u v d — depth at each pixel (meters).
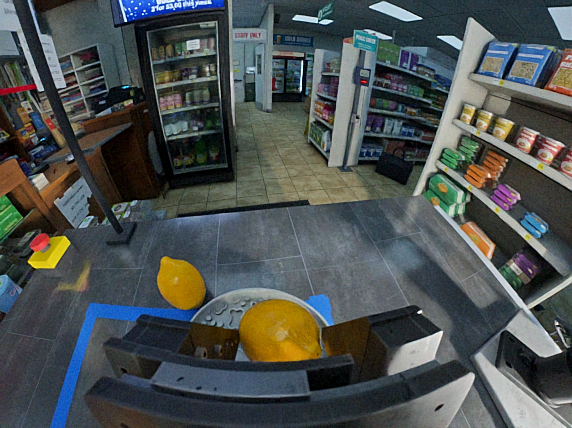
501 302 0.223
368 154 2.532
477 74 0.589
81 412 0.095
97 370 0.137
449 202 0.897
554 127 0.426
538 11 0.853
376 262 0.318
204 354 0.058
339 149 2.359
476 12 1.566
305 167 2.446
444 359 0.174
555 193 0.470
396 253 0.333
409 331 0.053
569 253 0.369
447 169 0.906
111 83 1.478
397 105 2.422
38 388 0.091
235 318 0.230
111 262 0.274
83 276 0.237
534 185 0.572
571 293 0.828
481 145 0.808
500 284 0.253
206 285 0.271
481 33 0.490
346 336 0.083
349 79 1.790
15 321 0.134
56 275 0.216
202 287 0.230
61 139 1.482
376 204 0.450
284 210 0.419
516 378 0.113
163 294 0.200
